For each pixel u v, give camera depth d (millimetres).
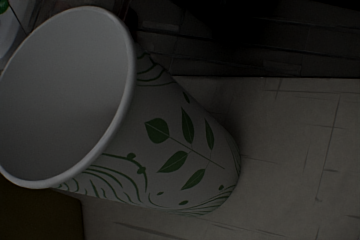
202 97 343
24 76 274
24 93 276
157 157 249
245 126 320
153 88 239
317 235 277
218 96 337
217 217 310
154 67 248
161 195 273
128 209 345
